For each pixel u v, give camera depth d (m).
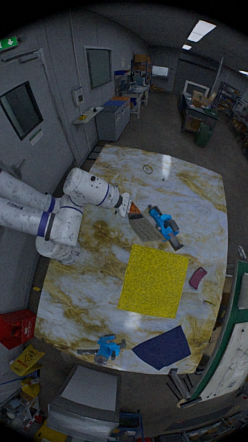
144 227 0.748
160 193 1.019
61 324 0.698
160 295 0.775
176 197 1.010
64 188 0.400
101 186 0.436
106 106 1.852
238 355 0.510
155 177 1.073
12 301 1.116
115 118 1.893
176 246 0.717
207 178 1.095
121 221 0.940
